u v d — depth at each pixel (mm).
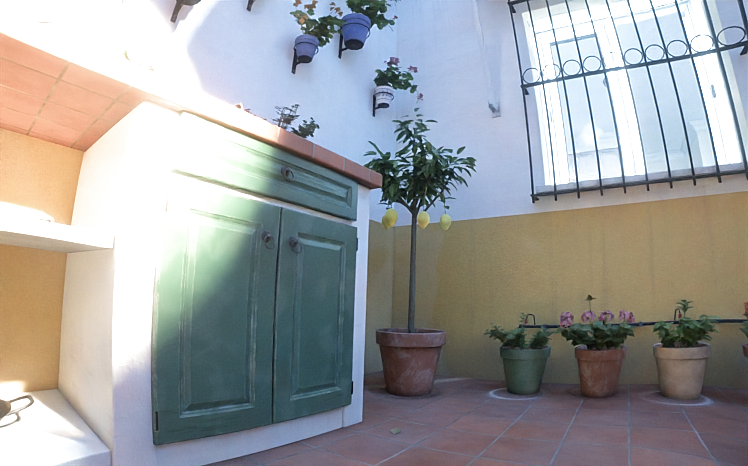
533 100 2150
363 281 1359
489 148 2268
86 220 899
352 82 2332
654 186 1686
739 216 1418
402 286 2444
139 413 680
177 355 761
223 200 907
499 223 2156
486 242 2182
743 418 1005
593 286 1796
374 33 2593
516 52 2257
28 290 898
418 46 2710
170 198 791
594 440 955
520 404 1461
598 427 1062
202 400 793
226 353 867
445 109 2490
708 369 1387
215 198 888
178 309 780
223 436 848
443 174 1841
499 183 2197
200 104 844
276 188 1049
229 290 898
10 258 869
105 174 847
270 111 1781
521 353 1625
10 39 521
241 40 1652
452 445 1040
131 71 699
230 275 905
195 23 1447
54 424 691
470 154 2334
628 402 1289
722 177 1484
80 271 872
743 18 1439
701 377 1209
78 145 1011
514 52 2265
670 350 1264
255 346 939
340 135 2196
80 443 626
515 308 2015
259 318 960
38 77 634
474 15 2240
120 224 712
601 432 1012
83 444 624
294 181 1110
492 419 1282
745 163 1360
